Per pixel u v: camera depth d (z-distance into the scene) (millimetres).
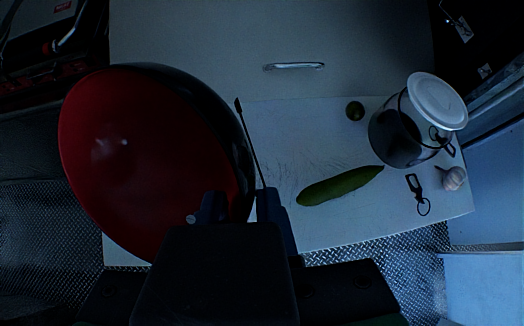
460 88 469
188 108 135
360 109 419
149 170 162
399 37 468
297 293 54
